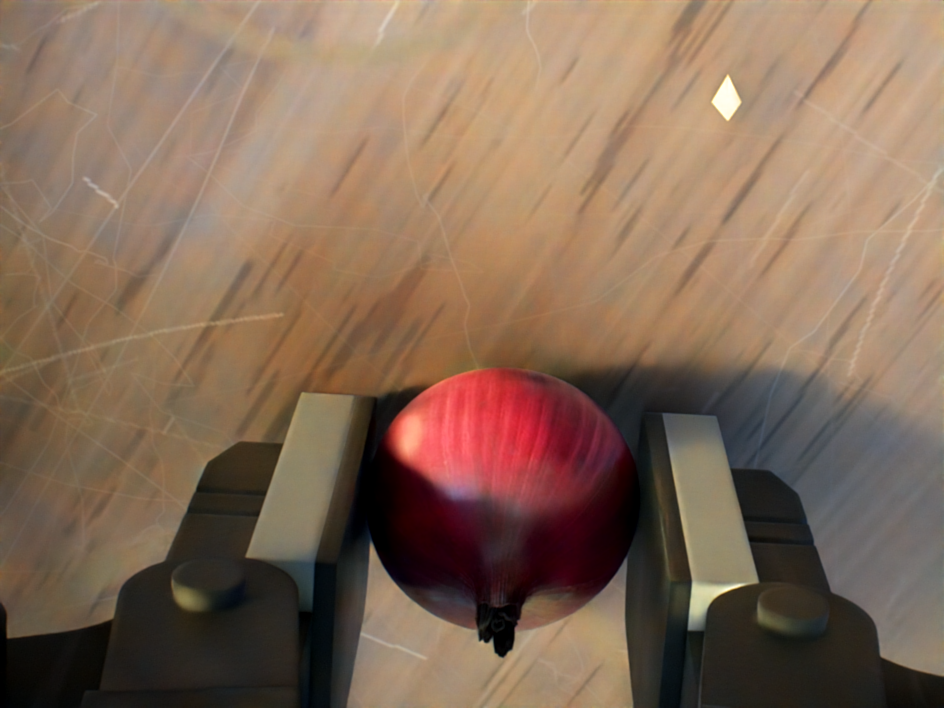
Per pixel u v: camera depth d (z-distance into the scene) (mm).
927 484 180
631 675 163
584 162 161
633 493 159
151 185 161
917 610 188
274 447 163
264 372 171
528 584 150
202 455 175
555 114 159
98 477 176
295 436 155
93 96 156
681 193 163
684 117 160
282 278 166
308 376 171
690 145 161
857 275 168
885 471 179
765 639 126
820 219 165
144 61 155
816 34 157
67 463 175
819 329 171
